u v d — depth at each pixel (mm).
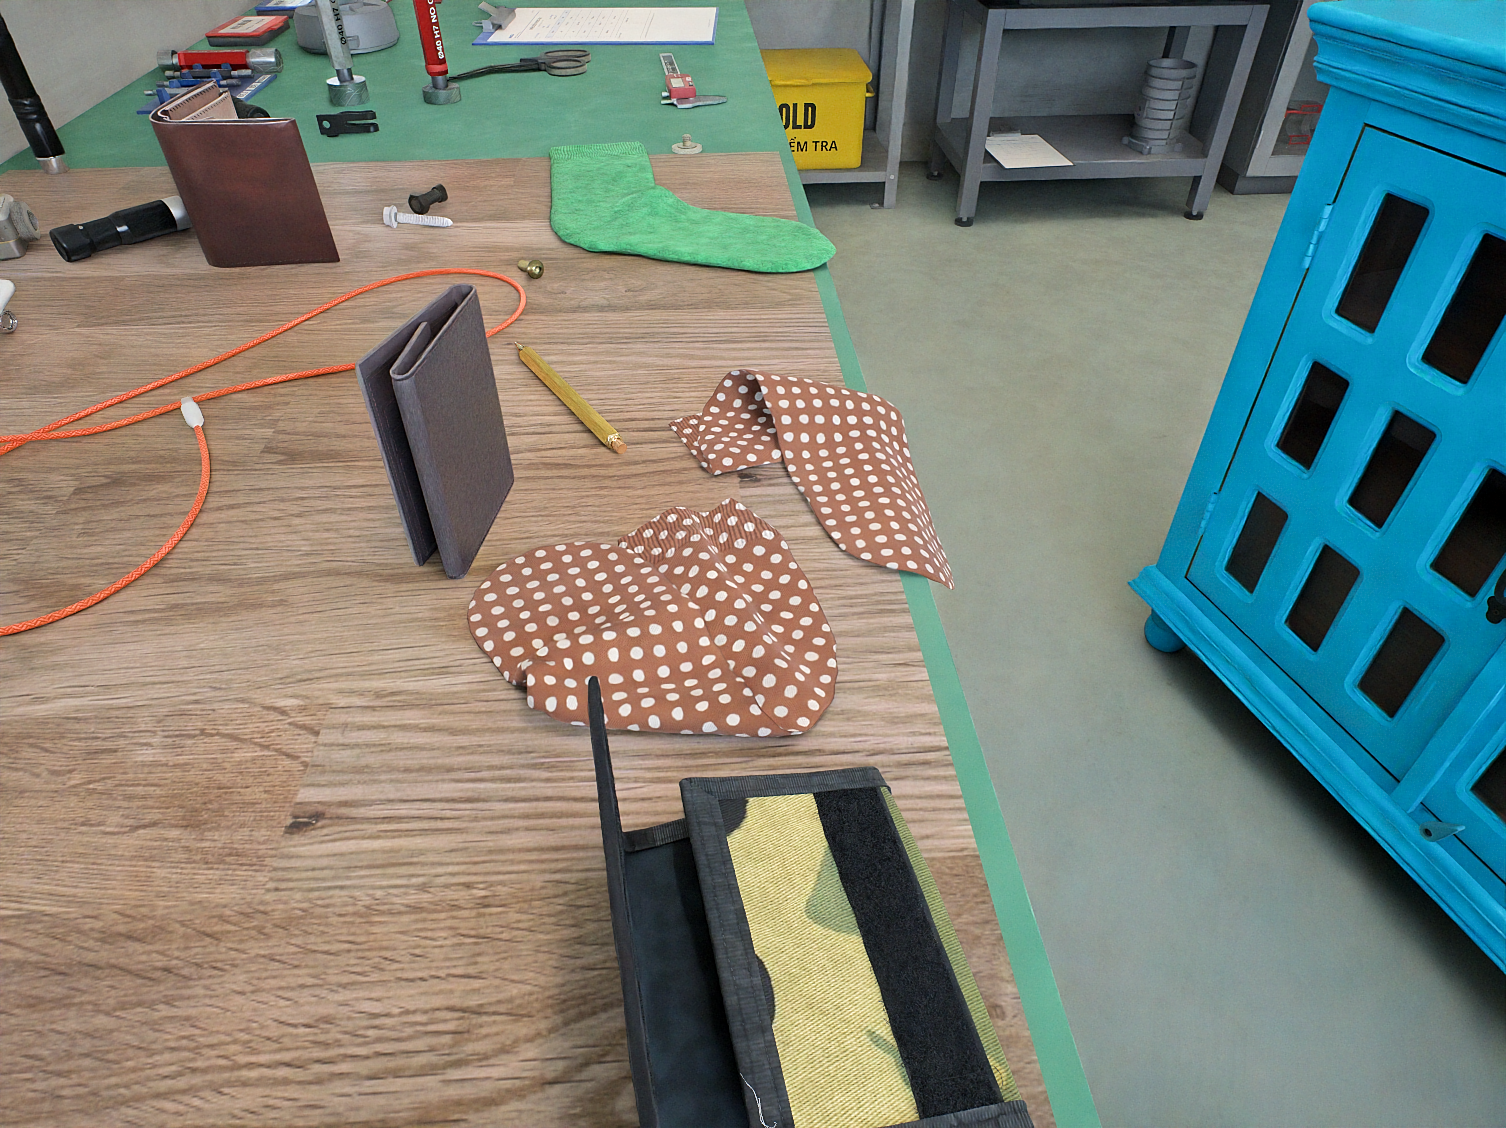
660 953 301
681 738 370
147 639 412
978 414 2148
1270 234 2942
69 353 609
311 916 314
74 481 502
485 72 1144
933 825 340
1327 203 1089
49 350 612
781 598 427
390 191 832
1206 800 1357
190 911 315
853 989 280
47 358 604
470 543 445
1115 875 1267
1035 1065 278
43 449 525
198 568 448
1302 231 1132
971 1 2751
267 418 549
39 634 415
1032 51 3267
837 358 601
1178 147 2948
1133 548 1786
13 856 331
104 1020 288
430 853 332
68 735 372
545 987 296
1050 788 1373
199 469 510
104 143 939
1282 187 3199
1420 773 1124
